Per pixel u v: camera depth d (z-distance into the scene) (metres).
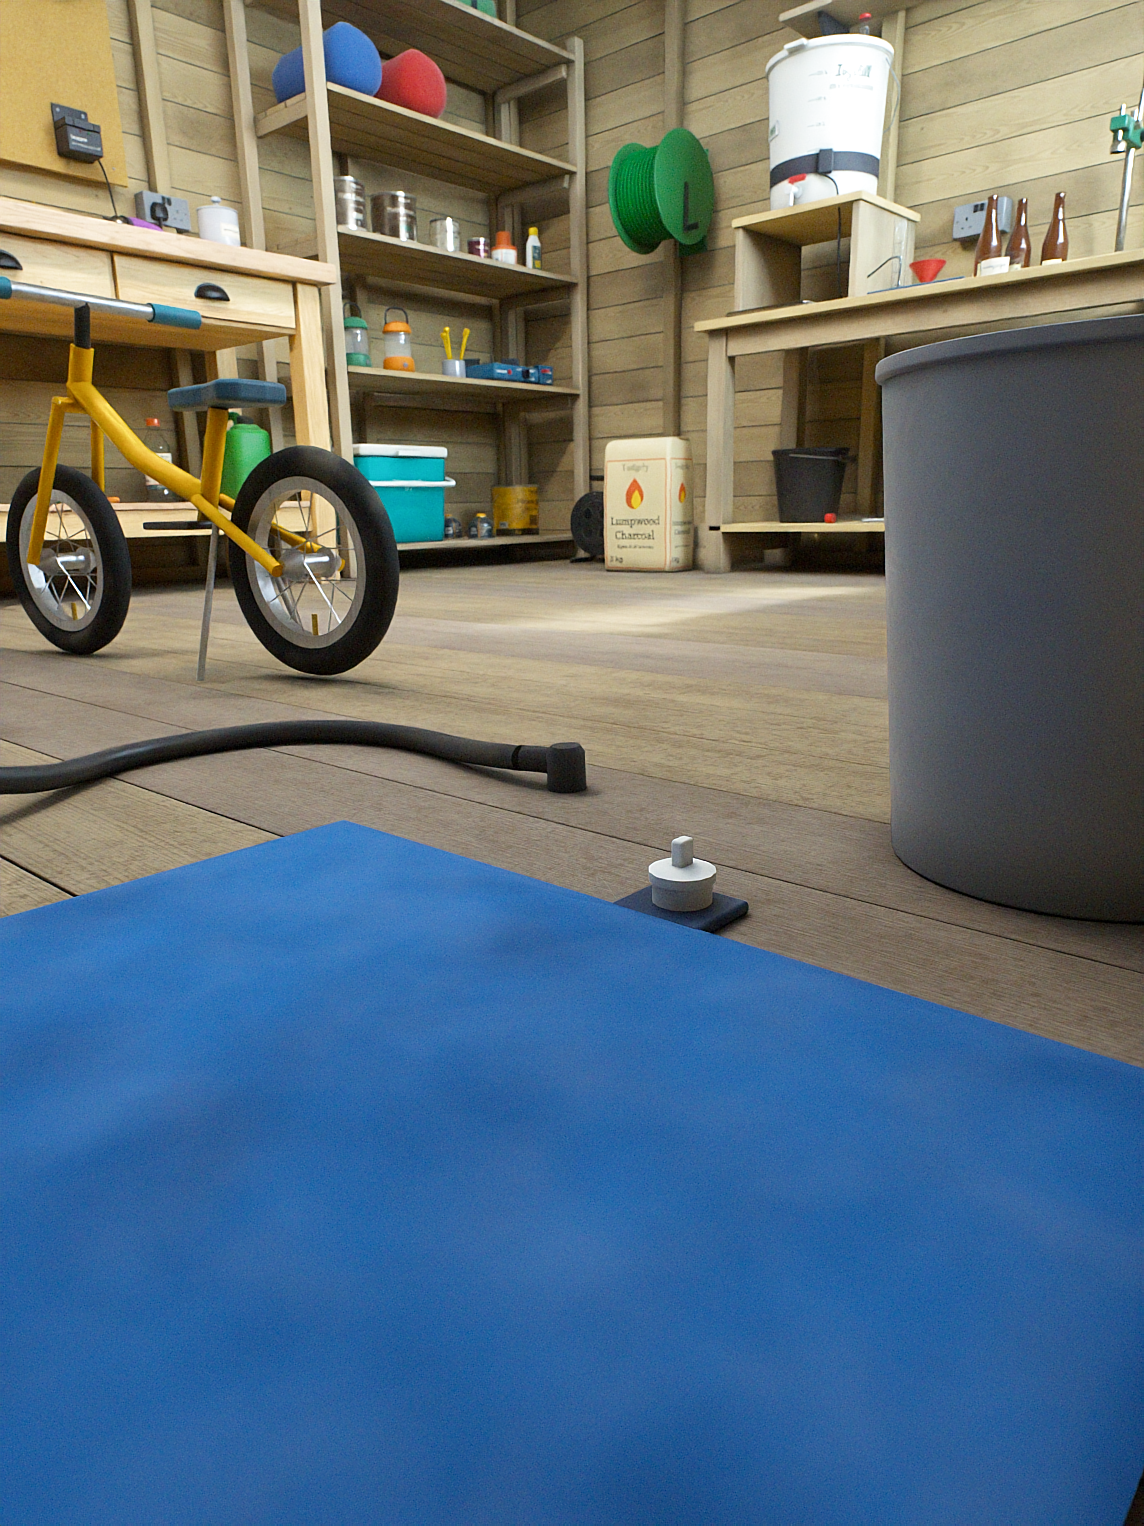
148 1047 0.417
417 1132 0.356
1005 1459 0.235
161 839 0.725
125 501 3.271
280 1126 0.362
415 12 3.384
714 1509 0.223
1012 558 0.521
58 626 1.680
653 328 3.883
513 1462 0.234
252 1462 0.236
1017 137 2.954
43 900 0.616
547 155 4.058
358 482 1.265
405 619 2.107
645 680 1.327
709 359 3.098
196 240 2.644
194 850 0.700
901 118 3.152
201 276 2.723
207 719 1.138
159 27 3.149
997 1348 0.264
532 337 4.286
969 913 0.567
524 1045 0.412
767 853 0.669
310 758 0.950
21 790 0.789
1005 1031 0.424
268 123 3.264
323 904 0.563
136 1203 0.324
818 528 2.965
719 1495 0.226
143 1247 0.305
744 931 0.549
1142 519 0.487
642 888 0.613
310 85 3.031
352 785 0.855
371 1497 0.227
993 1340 0.266
